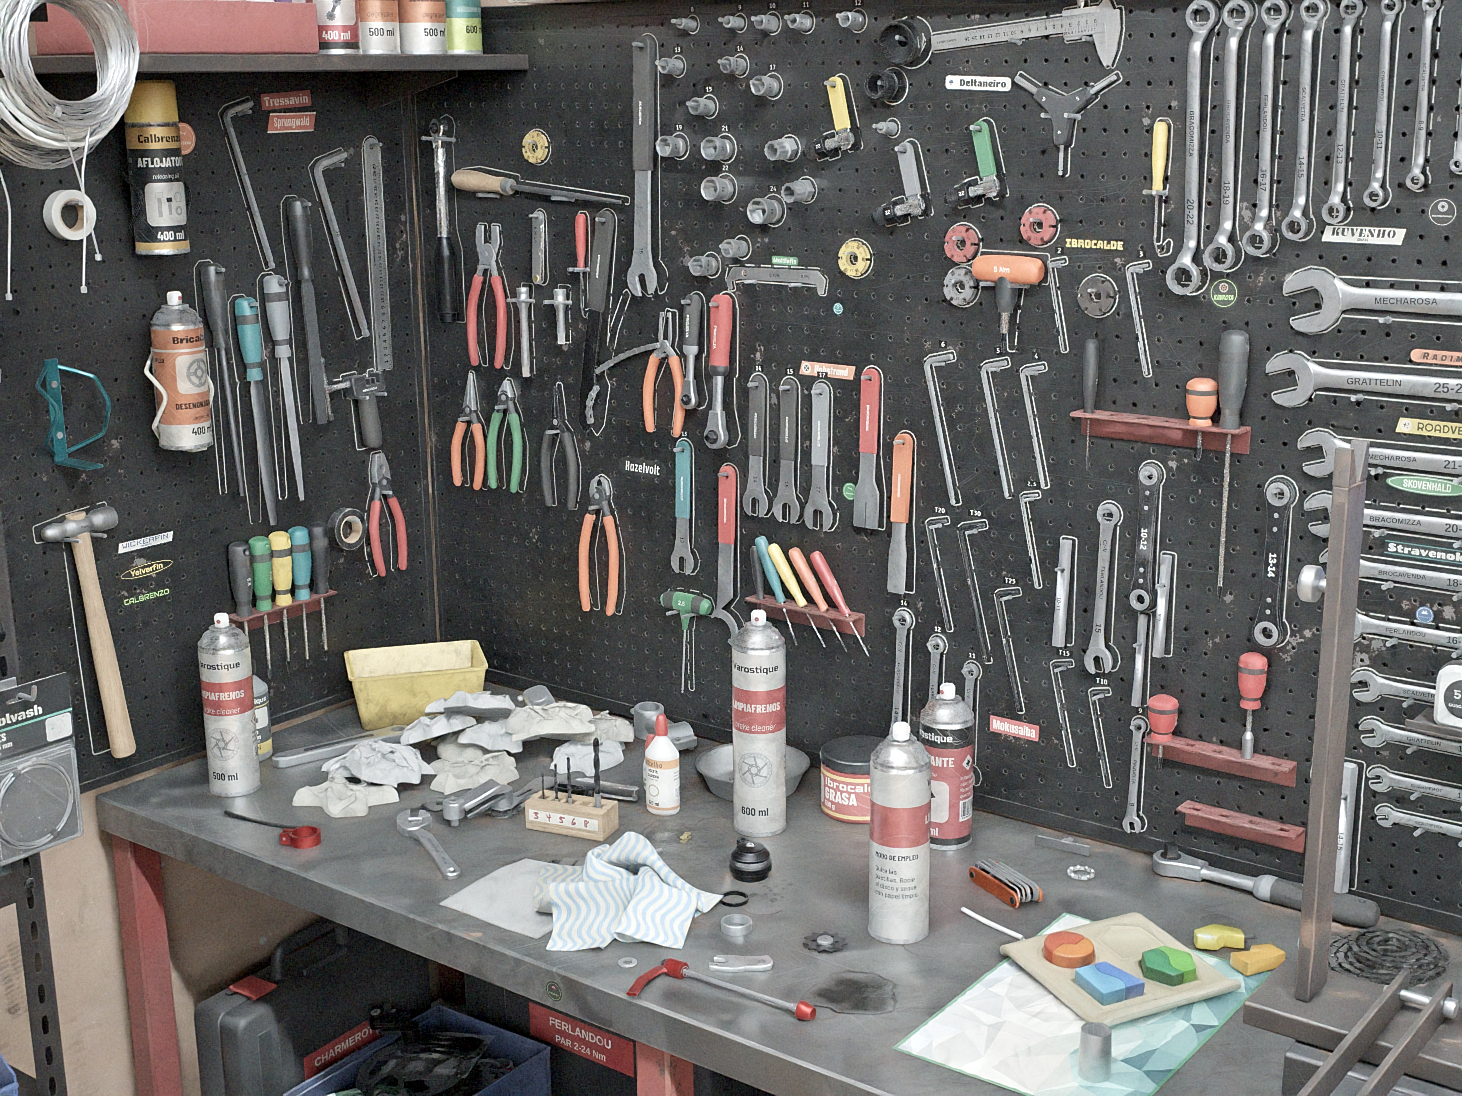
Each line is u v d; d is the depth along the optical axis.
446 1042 2.515
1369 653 1.951
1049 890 2.080
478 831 2.258
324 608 2.627
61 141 1.808
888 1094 1.670
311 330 2.526
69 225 2.239
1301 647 1.996
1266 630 2.016
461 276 2.656
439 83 2.490
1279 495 1.975
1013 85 2.064
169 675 2.454
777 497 2.376
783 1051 1.744
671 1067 1.859
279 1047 2.443
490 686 2.792
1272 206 1.914
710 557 2.480
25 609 2.267
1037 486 2.152
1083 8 1.987
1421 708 1.929
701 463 2.455
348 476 2.655
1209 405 1.973
